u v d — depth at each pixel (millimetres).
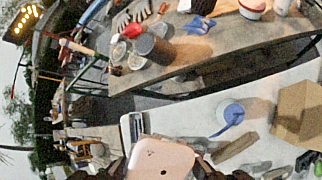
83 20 3558
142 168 80
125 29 426
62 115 1096
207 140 329
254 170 221
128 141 495
